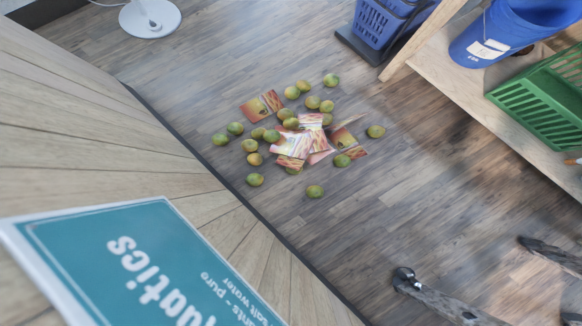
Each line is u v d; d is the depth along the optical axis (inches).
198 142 37.05
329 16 41.14
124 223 11.08
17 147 10.28
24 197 8.64
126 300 8.11
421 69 30.94
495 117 29.84
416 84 38.99
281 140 34.84
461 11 41.47
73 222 9.02
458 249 34.47
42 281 6.71
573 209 35.58
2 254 6.69
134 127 23.64
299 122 35.36
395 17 29.26
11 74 14.54
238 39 40.25
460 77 30.77
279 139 34.33
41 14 38.90
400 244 34.54
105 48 39.81
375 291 33.41
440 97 38.62
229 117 37.80
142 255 10.32
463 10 41.51
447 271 33.93
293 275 23.79
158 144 24.89
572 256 29.47
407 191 35.90
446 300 26.16
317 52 39.91
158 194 16.36
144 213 12.88
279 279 20.42
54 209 9.19
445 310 24.61
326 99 38.44
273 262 22.65
